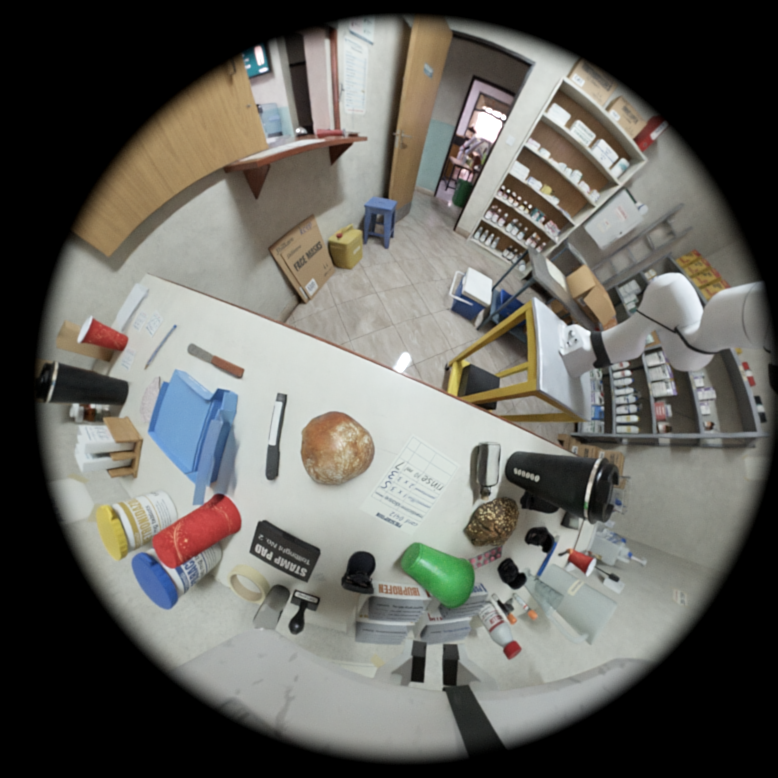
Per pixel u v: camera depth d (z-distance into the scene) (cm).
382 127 46.0
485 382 94.9
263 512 15.7
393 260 139.8
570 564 30.3
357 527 18.4
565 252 126.4
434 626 13.3
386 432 22.0
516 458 23.2
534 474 18.0
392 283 133.0
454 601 11.6
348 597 14.9
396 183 97.9
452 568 14.9
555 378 36.6
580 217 74.5
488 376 96.2
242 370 18.3
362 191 91.2
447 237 169.5
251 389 18.8
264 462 17.5
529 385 38.6
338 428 16.2
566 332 39.7
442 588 12.7
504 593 19.3
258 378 19.4
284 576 13.6
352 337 115.9
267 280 71.6
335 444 15.0
